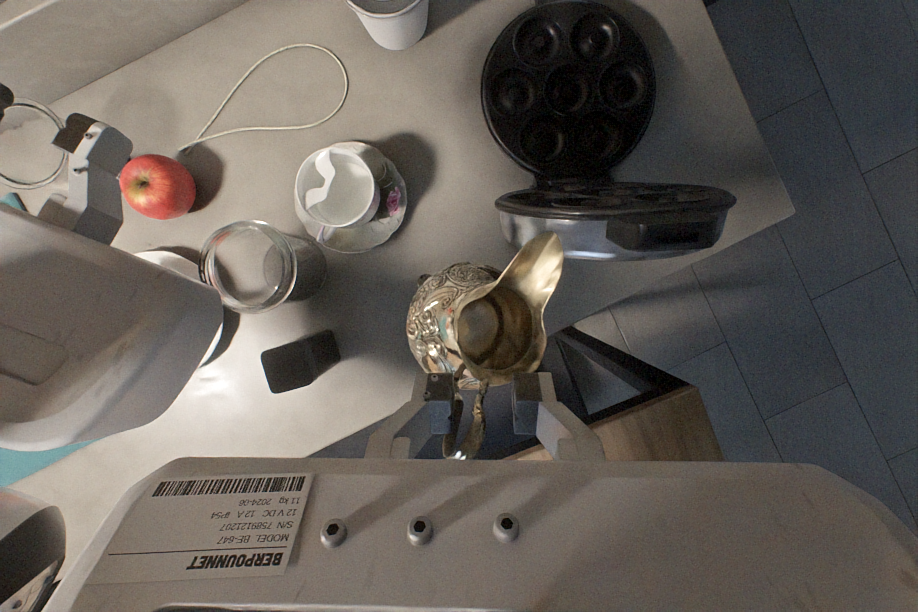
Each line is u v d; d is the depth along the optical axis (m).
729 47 1.365
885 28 1.360
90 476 0.523
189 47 0.489
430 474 0.116
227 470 0.120
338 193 0.484
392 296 0.507
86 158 0.174
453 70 0.489
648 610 0.088
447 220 0.501
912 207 1.397
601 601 0.090
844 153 1.386
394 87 0.491
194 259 0.505
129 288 0.160
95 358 0.155
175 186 0.453
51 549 0.242
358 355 0.512
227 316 0.509
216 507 0.110
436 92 0.491
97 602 0.094
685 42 0.486
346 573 0.096
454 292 0.190
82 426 0.147
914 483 1.459
